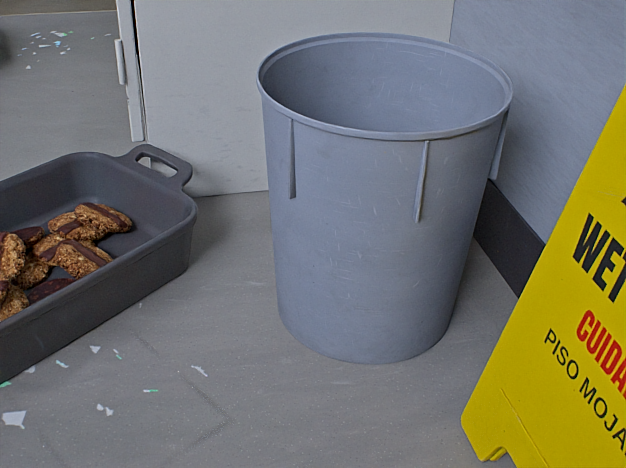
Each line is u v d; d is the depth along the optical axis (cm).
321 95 89.7
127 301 91.1
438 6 105.9
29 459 73.2
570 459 60.9
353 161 69.4
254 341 88.0
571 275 62.0
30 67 153.3
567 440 61.4
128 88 102.3
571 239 62.3
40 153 123.7
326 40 87.1
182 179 99.4
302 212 76.1
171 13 97.9
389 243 74.6
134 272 89.1
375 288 78.2
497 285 98.1
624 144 56.9
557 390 63.0
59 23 175.3
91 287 84.1
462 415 77.5
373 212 72.3
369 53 88.8
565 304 62.6
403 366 85.3
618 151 57.5
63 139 128.0
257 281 97.3
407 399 81.1
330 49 87.5
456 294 87.7
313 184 73.0
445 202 73.4
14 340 78.8
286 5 100.8
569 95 80.6
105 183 106.5
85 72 152.0
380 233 73.8
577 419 60.4
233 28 100.9
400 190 70.8
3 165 120.1
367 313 80.4
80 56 158.9
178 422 77.6
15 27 172.2
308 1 101.2
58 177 104.6
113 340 87.4
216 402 80.0
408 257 76.1
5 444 74.6
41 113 136.0
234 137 109.8
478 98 83.7
